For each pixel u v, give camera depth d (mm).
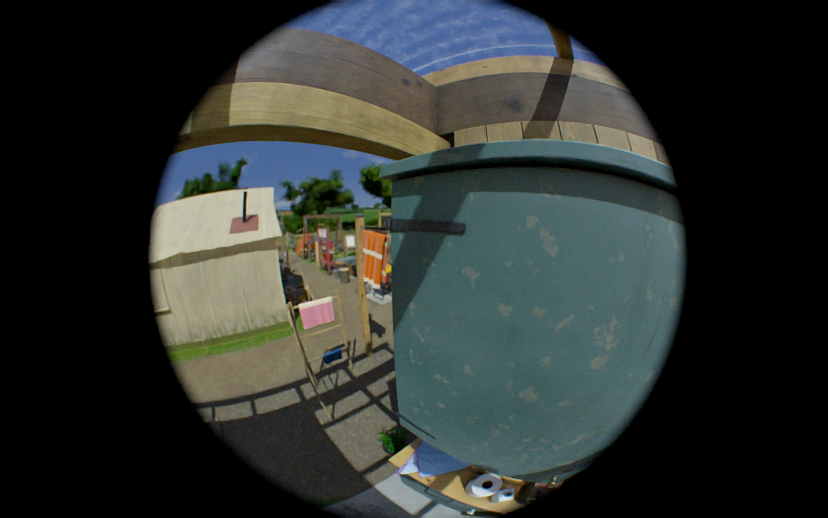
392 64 300
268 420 844
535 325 164
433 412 292
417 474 344
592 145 87
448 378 254
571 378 129
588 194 112
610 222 100
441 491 247
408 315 293
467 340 225
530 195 154
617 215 93
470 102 390
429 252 249
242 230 1967
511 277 180
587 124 198
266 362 1681
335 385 1687
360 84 268
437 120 473
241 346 1747
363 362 2185
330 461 690
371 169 21817
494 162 169
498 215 181
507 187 169
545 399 149
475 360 219
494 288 194
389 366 2159
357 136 271
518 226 168
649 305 64
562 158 114
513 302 181
